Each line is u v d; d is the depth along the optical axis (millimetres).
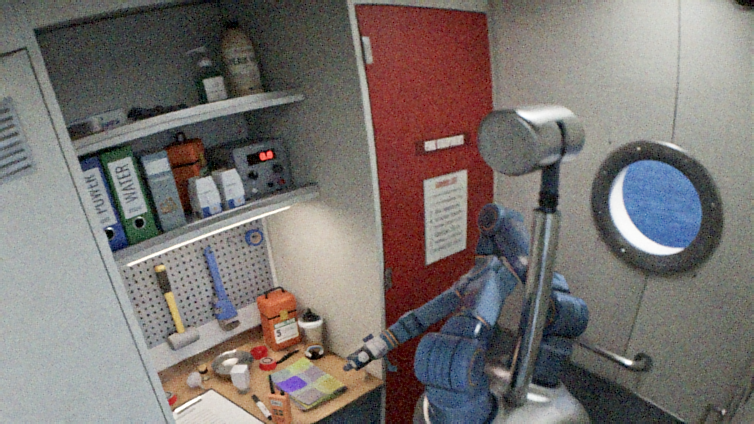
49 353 923
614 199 1035
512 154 572
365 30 816
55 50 972
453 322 880
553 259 699
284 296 1632
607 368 1280
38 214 765
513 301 1511
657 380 1121
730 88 520
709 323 887
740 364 841
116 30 1006
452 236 1315
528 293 768
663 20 547
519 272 986
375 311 1360
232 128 1339
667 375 1081
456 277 1433
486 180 1261
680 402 1071
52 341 913
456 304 1122
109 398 1052
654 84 678
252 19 1011
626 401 1260
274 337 1706
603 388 1327
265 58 1083
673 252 960
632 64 692
